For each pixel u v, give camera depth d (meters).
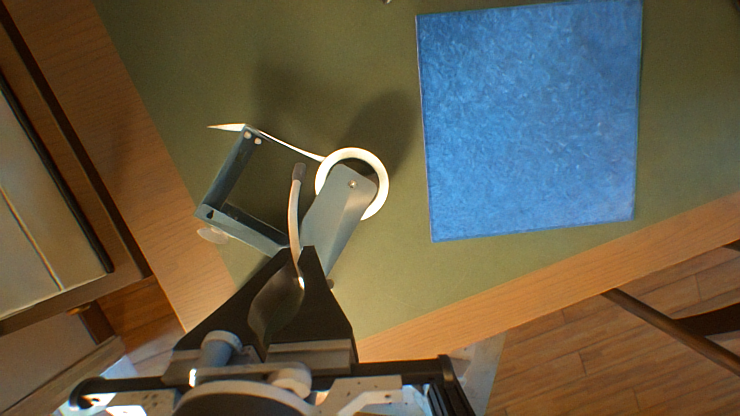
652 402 1.258
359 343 0.338
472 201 0.316
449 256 0.327
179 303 0.321
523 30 0.292
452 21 0.288
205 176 0.301
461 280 0.332
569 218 0.324
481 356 0.658
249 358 0.118
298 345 0.119
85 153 0.334
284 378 0.094
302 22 0.284
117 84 0.285
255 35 0.283
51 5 0.272
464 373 0.594
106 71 0.282
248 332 0.128
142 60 0.282
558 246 0.331
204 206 0.251
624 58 0.301
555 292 0.340
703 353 0.425
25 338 0.850
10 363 0.800
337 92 0.295
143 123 0.291
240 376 0.100
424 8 0.287
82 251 0.310
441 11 0.288
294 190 0.201
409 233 0.321
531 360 1.200
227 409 0.085
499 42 0.293
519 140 0.308
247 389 0.091
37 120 0.314
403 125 0.303
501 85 0.299
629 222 0.331
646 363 1.227
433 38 0.289
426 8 0.287
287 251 0.186
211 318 0.138
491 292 0.336
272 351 0.118
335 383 0.109
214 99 0.290
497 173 0.313
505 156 0.310
